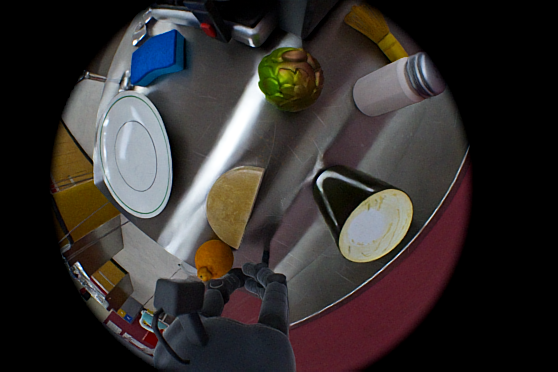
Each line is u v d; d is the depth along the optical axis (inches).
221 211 7.59
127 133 7.64
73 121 46.88
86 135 48.85
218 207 7.55
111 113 6.80
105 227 52.80
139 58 5.09
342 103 6.06
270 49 5.54
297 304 7.81
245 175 6.83
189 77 6.38
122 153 8.23
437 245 3.12
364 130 6.33
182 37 5.26
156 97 6.89
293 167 7.50
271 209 8.47
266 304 3.89
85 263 39.70
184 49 5.76
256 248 9.66
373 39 4.02
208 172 8.16
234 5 3.32
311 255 9.38
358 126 6.32
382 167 6.80
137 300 127.12
